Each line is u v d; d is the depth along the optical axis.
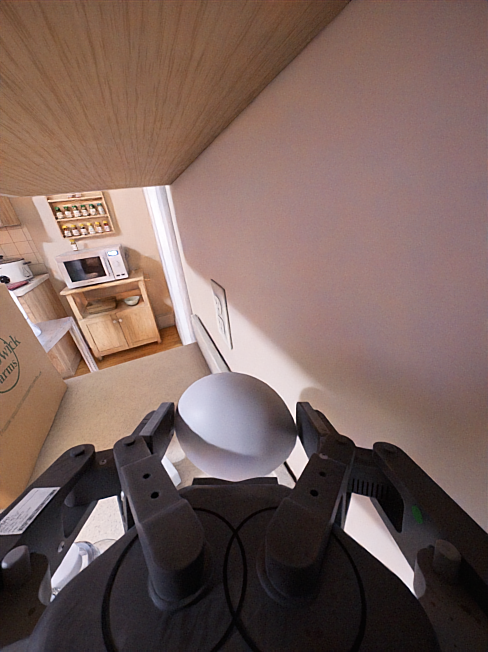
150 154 0.247
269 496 0.071
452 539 0.057
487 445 0.077
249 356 0.313
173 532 0.052
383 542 0.144
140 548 0.056
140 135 0.186
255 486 0.075
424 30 0.064
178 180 0.447
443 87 0.064
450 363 0.081
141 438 0.099
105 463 0.091
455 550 0.054
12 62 0.087
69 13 0.070
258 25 0.084
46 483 0.074
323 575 0.050
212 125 0.182
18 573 0.052
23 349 0.468
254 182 0.177
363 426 0.134
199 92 0.128
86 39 0.081
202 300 0.558
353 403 0.137
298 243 0.146
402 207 0.083
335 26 0.087
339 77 0.091
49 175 0.287
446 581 0.054
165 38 0.085
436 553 0.056
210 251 0.360
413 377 0.096
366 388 0.124
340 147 0.100
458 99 0.061
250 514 0.065
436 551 0.056
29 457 0.402
